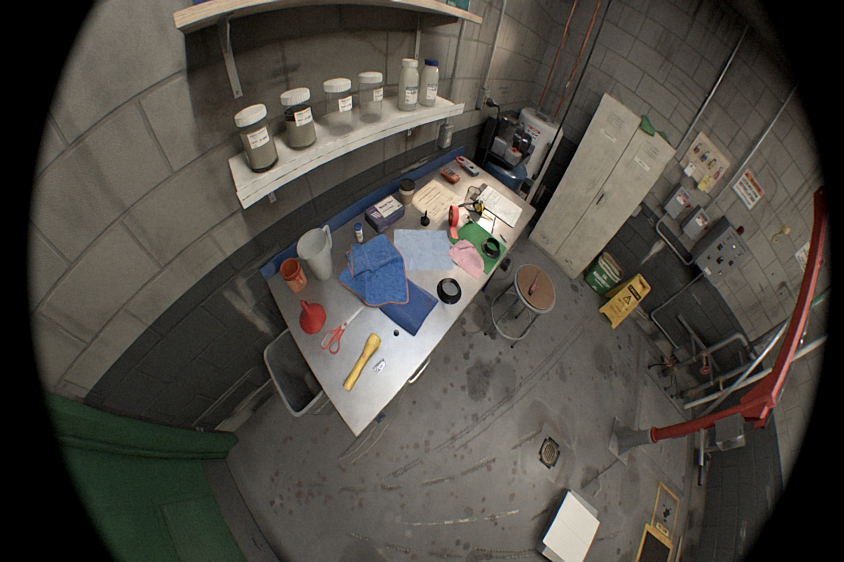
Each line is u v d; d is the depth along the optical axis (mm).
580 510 952
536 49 1447
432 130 1147
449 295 853
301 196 743
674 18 621
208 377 688
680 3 518
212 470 714
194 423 675
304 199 762
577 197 1814
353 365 680
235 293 677
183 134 303
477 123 1482
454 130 1313
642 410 1473
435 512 1030
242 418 1039
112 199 191
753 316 797
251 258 679
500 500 1096
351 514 946
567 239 2101
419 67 802
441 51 824
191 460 610
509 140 1480
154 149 252
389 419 1329
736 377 998
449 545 912
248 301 752
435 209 1164
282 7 301
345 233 981
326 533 843
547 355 1749
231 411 918
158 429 431
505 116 1403
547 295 1340
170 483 398
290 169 434
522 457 1270
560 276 2303
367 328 760
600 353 1816
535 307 1279
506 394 1528
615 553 764
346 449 1169
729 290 1021
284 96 391
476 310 1903
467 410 1435
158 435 418
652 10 720
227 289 636
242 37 299
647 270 1796
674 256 1484
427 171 1324
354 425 579
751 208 668
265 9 264
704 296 1288
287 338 1031
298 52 436
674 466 1093
